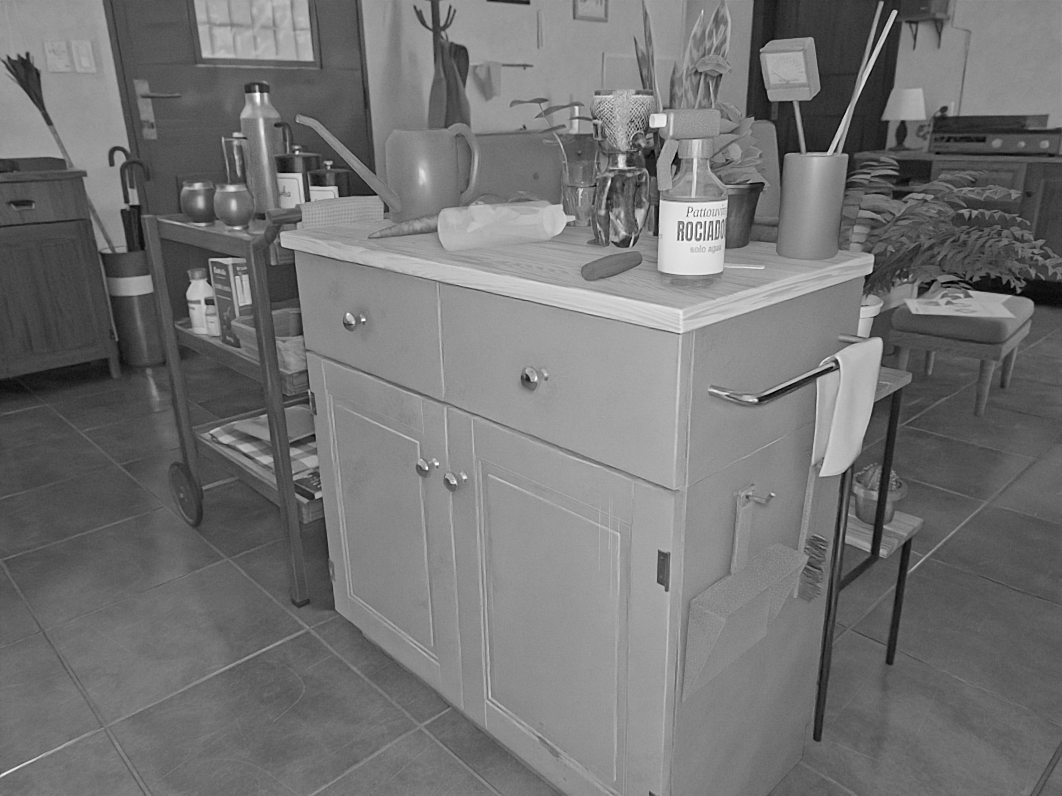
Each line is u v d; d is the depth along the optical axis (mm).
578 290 845
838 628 1592
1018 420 2612
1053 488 2152
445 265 1001
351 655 1538
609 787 1048
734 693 1041
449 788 1232
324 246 1206
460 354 1048
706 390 830
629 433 861
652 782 974
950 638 1557
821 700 1284
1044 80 4144
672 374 799
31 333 2946
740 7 5235
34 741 1343
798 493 1038
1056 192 3847
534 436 980
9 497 2210
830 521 1130
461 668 1251
